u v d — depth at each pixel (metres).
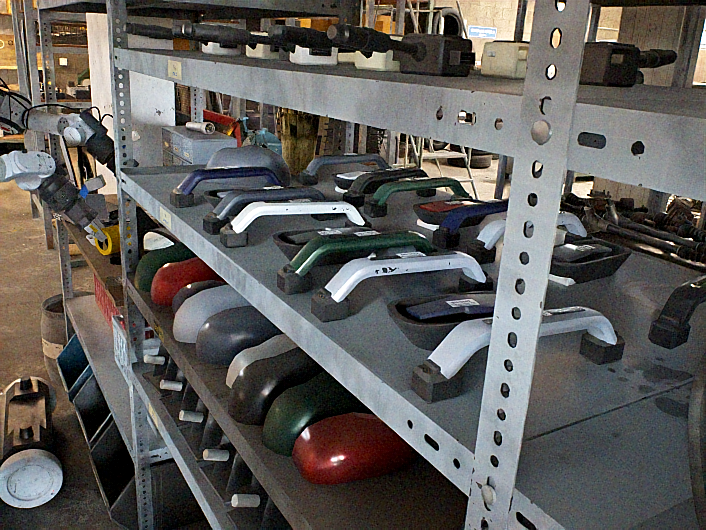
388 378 0.591
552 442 0.506
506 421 0.446
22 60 4.884
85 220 1.810
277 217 1.120
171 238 1.702
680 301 0.690
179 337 1.212
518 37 3.466
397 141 7.830
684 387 0.605
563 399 0.571
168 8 2.554
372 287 0.816
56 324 2.800
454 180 1.222
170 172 1.447
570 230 1.023
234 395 0.970
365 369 0.609
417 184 1.180
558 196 0.384
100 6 2.429
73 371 2.664
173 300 1.330
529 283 0.413
